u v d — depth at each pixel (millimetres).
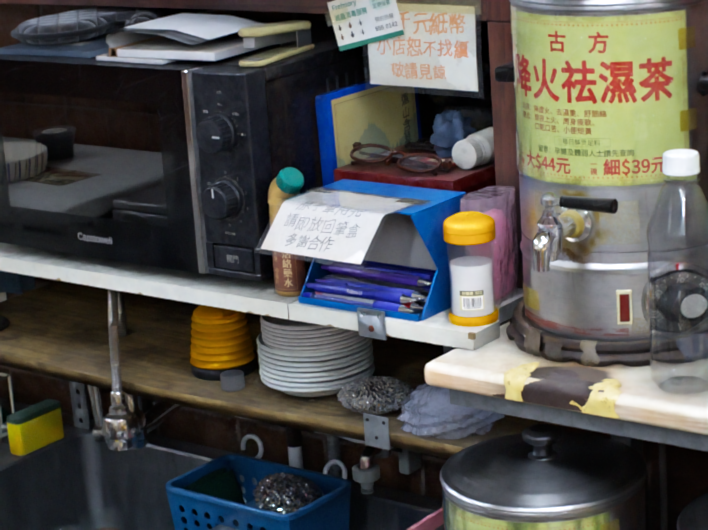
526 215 1820
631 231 1750
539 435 1787
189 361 2324
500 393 1771
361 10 1999
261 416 2141
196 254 2057
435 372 1813
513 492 1742
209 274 2109
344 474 2406
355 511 2455
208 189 1993
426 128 2221
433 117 2261
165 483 2665
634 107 1716
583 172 1744
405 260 1932
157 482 2674
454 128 2036
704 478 2157
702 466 2154
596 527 1732
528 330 1827
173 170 2046
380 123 2112
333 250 1865
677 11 1705
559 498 1728
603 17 1696
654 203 1746
